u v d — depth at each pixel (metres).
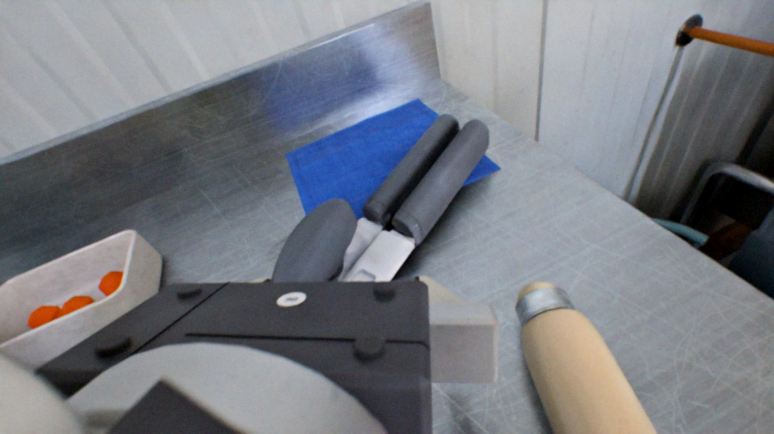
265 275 0.256
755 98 0.755
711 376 0.156
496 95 0.495
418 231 0.228
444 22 0.405
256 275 0.258
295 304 0.087
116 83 0.325
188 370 0.053
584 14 0.470
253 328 0.078
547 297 0.165
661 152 0.744
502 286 0.208
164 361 0.056
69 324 0.224
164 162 0.353
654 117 0.660
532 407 0.162
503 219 0.244
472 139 0.256
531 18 0.444
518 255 0.221
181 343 0.074
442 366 0.111
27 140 0.324
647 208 0.865
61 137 0.318
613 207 0.230
